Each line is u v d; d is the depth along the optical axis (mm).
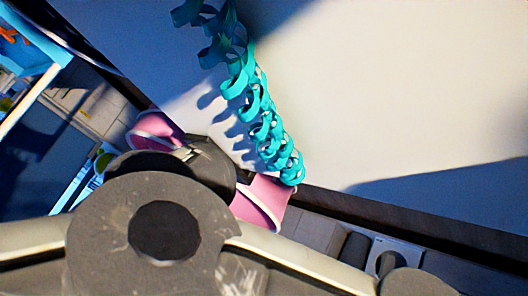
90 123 2623
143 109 3021
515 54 90
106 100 2698
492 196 151
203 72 192
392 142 155
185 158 96
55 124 2547
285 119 189
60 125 2573
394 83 123
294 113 179
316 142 194
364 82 130
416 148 149
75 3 201
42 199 2532
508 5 81
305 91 156
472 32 91
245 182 324
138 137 830
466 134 126
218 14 115
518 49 89
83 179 3452
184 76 210
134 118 2895
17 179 2399
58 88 2430
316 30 120
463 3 86
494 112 110
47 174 2540
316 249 2553
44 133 2498
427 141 141
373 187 206
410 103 127
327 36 120
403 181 181
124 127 2835
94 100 2628
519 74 95
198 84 209
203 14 146
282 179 219
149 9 165
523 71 93
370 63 120
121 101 2792
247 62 131
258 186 640
